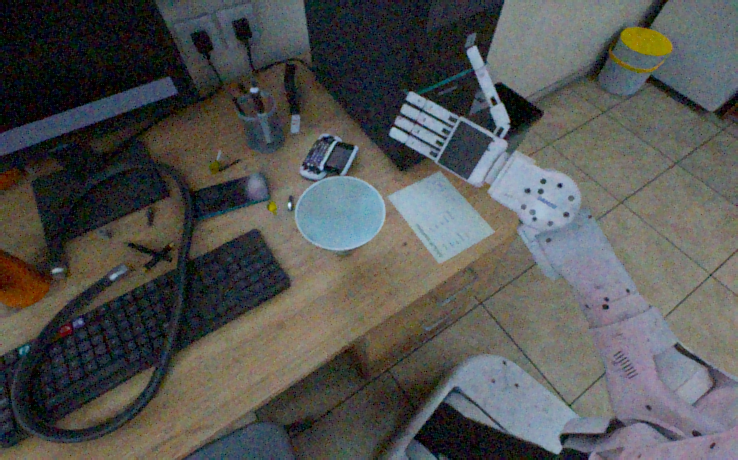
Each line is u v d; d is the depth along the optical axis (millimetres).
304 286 630
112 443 504
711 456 277
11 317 589
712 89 1896
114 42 554
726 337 1363
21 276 565
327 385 1242
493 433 710
